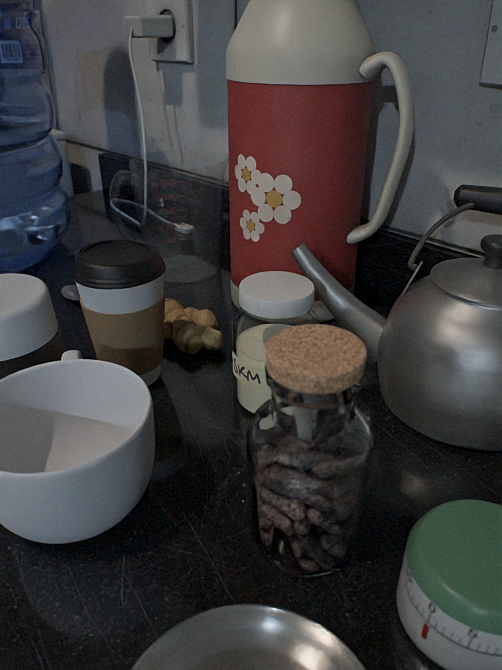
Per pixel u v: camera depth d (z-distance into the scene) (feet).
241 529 1.021
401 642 0.828
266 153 1.461
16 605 0.882
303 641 0.763
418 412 1.213
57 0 2.864
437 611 0.745
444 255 1.705
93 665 0.798
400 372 1.220
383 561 0.957
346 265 1.668
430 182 1.709
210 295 1.893
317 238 1.561
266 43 1.338
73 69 2.986
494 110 1.492
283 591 0.907
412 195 1.770
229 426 1.283
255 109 1.423
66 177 3.085
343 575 0.933
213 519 1.042
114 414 1.143
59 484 0.837
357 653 0.814
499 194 1.320
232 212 1.659
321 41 1.318
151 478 1.136
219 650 0.764
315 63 1.328
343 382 0.761
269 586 0.916
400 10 1.580
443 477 1.135
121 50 2.615
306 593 0.904
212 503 1.077
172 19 2.240
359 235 1.599
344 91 1.385
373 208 1.897
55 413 1.139
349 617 0.866
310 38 1.315
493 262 1.175
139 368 1.357
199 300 1.859
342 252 1.628
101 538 1.002
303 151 1.435
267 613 0.786
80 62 2.911
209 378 1.455
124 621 0.860
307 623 0.771
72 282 1.992
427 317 1.176
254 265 1.643
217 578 0.930
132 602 0.889
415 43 1.584
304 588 0.912
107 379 1.110
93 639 0.833
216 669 0.741
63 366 1.101
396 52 1.636
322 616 0.868
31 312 1.199
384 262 1.880
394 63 1.357
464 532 0.811
